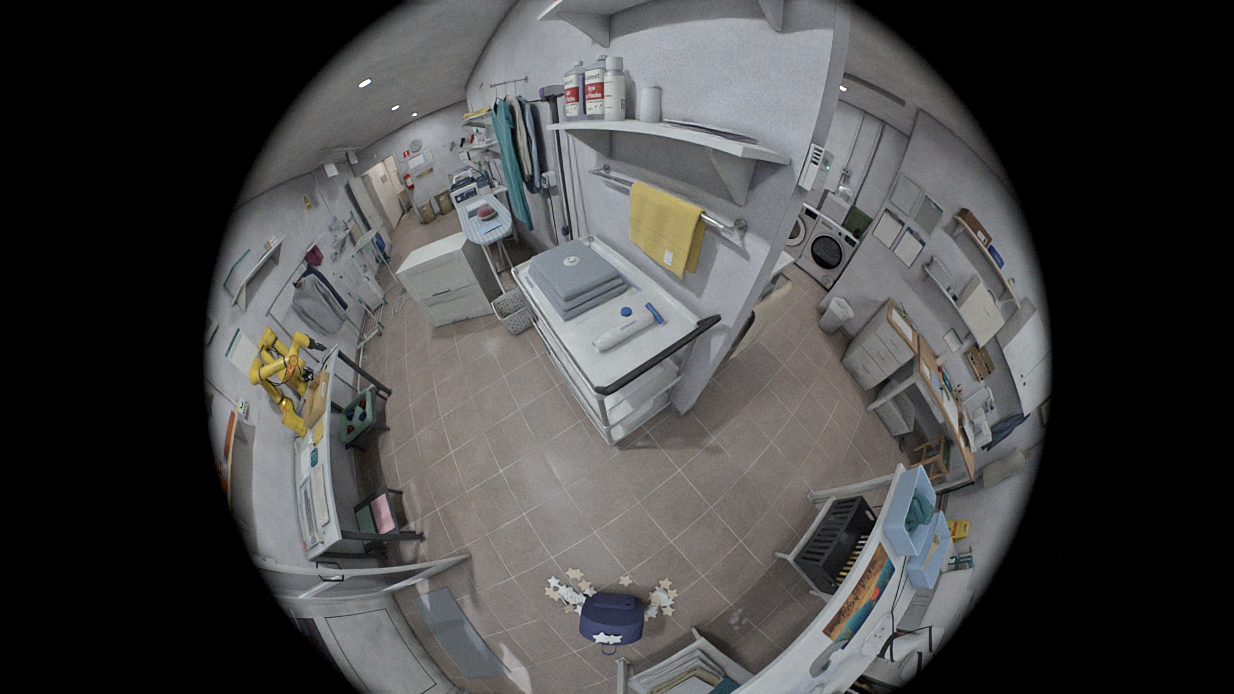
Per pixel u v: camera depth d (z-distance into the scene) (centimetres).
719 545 111.8
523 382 168.6
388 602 51.5
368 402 124.1
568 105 49.3
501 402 159.6
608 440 122.7
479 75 96.9
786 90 19.2
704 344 96.0
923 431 124.6
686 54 24.7
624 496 129.9
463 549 101.6
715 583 98.1
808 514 115.3
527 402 160.5
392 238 368.4
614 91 36.0
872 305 155.5
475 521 113.7
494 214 135.5
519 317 177.4
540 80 63.1
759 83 21.7
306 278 68.4
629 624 64.0
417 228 367.0
